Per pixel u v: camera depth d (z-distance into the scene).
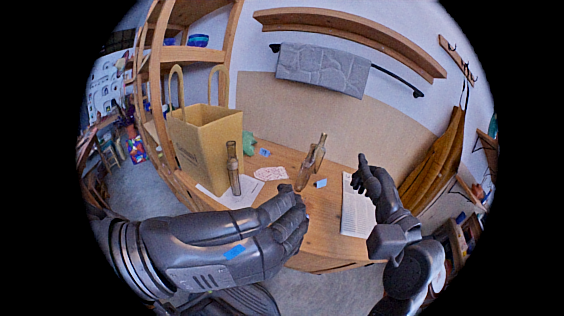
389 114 0.344
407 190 0.391
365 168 0.189
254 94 0.493
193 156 0.217
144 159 0.993
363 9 0.167
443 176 0.225
